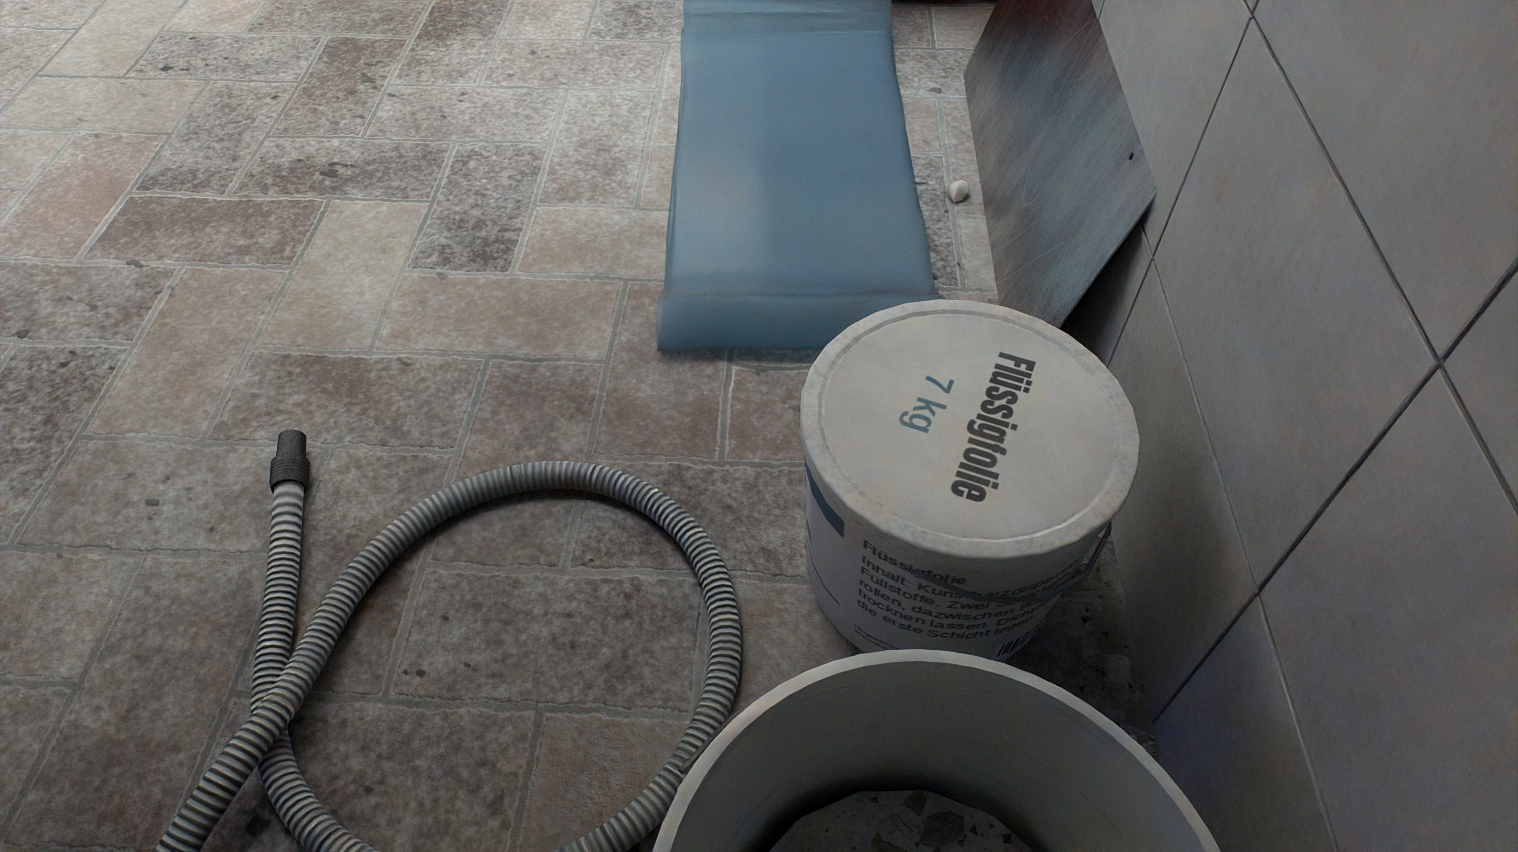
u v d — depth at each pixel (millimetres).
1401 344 458
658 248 1096
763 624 800
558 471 870
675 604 812
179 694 764
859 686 570
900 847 613
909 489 642
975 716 588
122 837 696
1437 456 429
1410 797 439
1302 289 548
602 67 1335
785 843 616
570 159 1202
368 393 961
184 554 845
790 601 813
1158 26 784
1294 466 549
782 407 947
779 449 914
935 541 614
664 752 733
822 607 801
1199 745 658
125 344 1006
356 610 810
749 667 776
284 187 1170
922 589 660
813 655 782
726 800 560
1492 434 397
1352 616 489
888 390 696
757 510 871
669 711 753
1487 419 400
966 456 659
